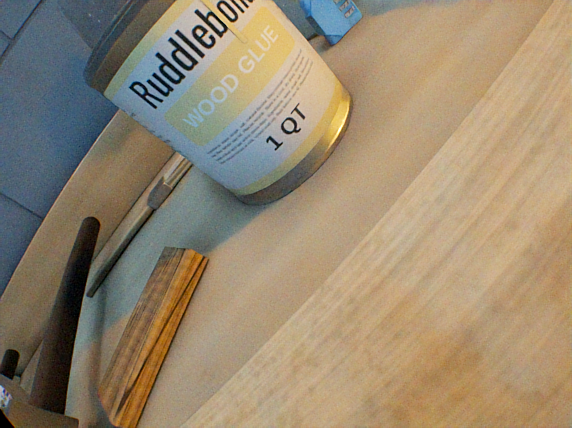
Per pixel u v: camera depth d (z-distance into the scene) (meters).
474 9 0.167
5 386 0.305
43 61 0.352
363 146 0.167
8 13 0.307
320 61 0.181
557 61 0.087
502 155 0.086
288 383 0.092
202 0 0.125
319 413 0.080
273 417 0.088
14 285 0.418
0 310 0.420
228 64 0.140
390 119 0.165
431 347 0.072
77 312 0.261
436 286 0.080
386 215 0.105
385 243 0.099
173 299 0.188
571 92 0.079
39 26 0.332
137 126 0.417
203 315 0.179
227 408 0.101
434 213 0.092
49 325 0.230
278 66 0.153
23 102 0.360
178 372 0.165
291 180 0.184
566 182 0.069
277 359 0.101
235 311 0.162
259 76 0.149
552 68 0.087
